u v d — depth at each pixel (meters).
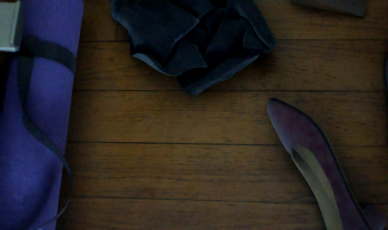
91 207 1.029
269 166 1.011
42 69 1.009
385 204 0.965
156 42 1.050
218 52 1.050
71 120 1.086
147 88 1.085
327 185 0.968
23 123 0.970
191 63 1.030
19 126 0.974
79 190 1.042
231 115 1.048
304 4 1.089
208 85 1.045
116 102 1.085
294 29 1.083
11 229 0.923
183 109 1.063
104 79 1.102
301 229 0.971
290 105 0.963
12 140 0.968
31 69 1.000
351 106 1.024
